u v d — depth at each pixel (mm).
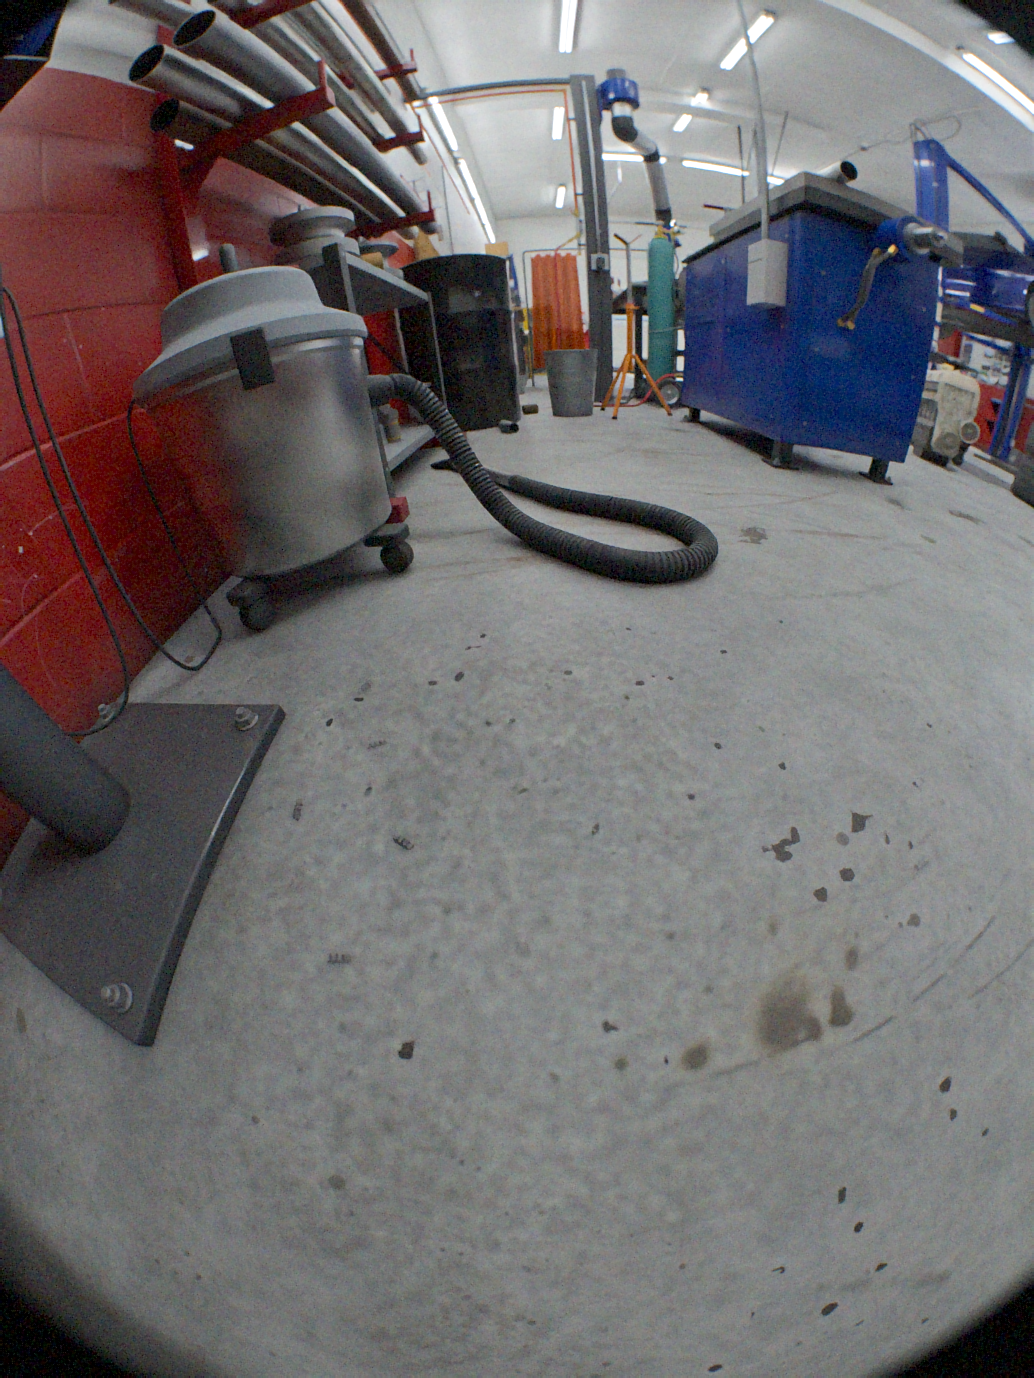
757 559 595
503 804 321
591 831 295
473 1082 170
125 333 364
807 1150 100
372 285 732
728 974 201
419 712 407
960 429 1222
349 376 442
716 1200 92
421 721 397
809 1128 111
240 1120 134
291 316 323
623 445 1273
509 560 638
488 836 300
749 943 214
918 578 535
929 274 471
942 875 204
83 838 247
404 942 241
